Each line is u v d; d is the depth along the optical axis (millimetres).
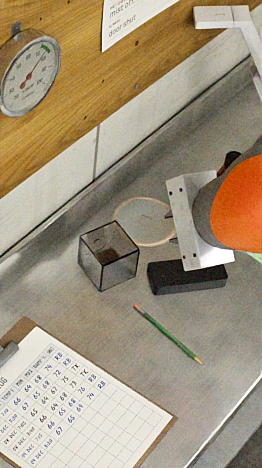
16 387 1365
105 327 1464
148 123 1650
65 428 1326
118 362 1420
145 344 1449
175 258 1578
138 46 1415
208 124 1829
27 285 1506
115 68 1393
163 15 1426
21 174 1333
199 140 1794
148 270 1529
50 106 1292
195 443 1335
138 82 1489
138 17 1354
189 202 1198
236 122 1842
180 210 1217
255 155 1048
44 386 1371
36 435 1313
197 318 1494
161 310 1498
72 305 1487
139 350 1440
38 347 1419
